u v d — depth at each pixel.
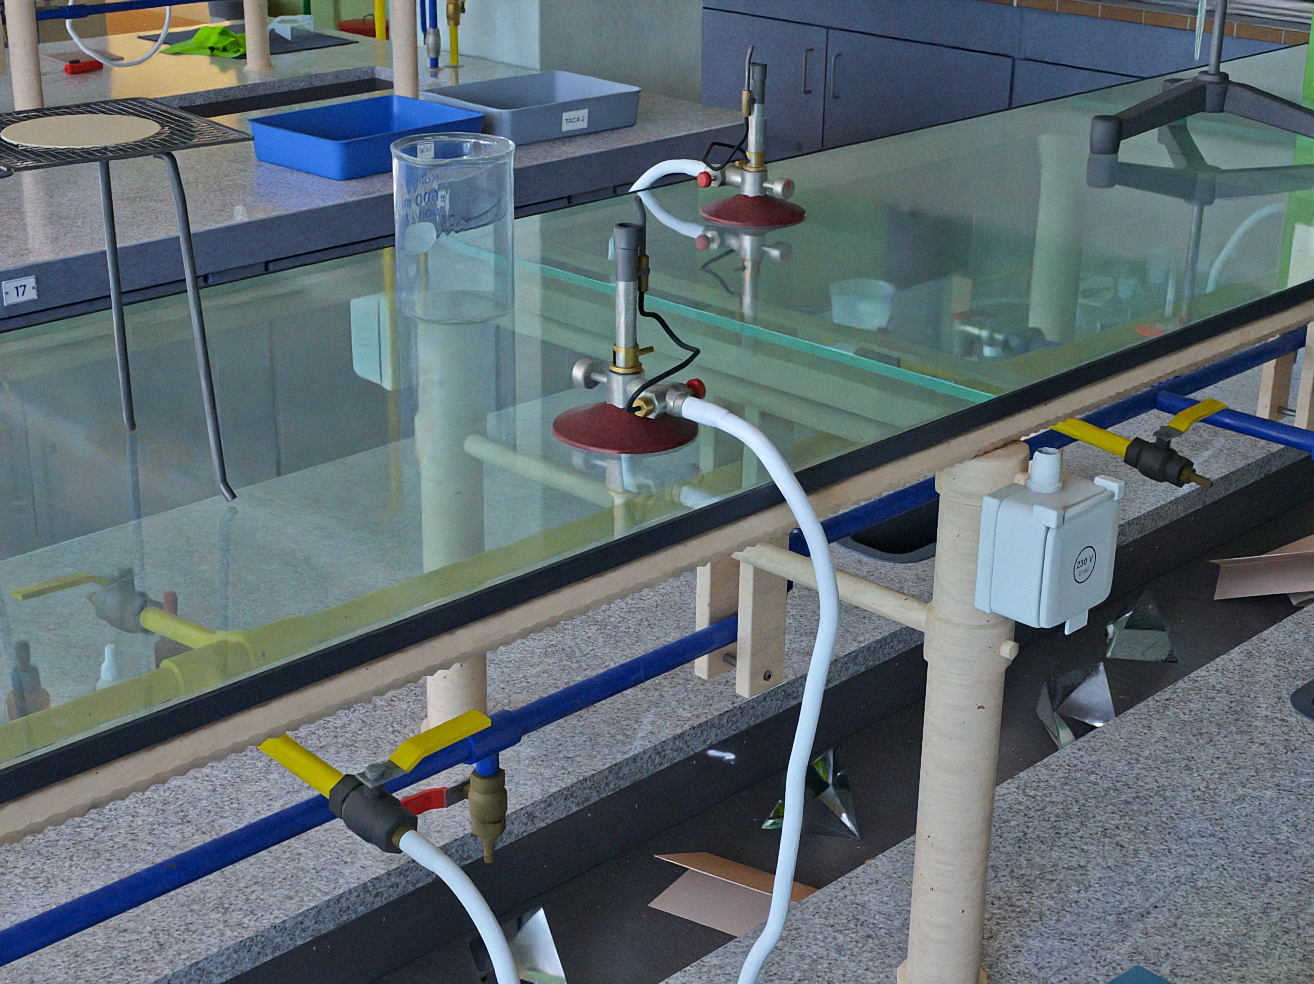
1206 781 1.908
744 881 1.852
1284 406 2.439
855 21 6.924
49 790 0.950
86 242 3.602
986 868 1.560
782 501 1.280
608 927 1.852
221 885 1.722
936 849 1.541
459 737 1.290
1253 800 1.877
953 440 1.400
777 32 7.146
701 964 1.628
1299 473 2.793
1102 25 6.273
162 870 1.390
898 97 6.854
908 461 1.364
